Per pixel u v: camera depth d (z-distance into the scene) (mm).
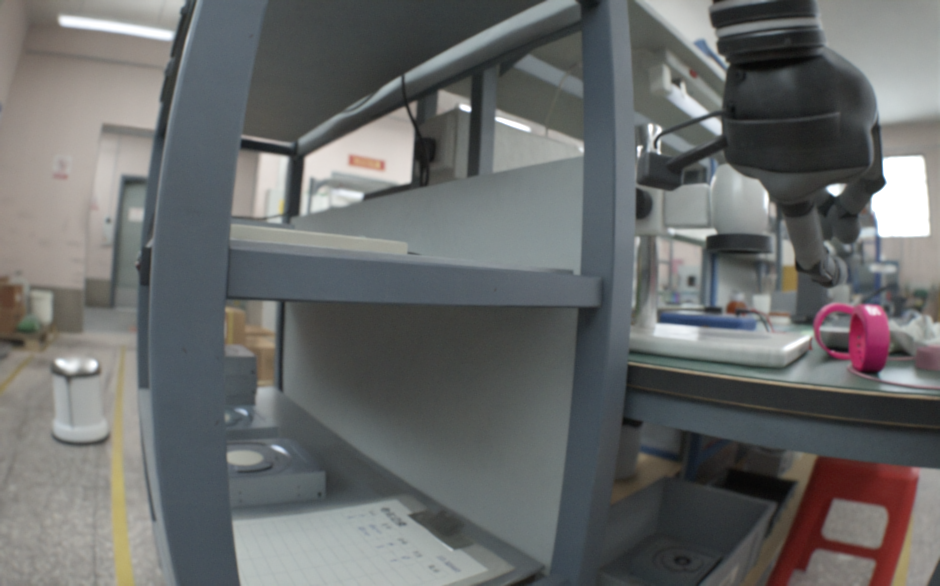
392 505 579
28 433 1469
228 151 229
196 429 217
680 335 534
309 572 398
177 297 214
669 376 437
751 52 176
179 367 213
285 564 405
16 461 1192
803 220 209
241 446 629
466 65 654
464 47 661
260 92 827
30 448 1343
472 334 605
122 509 1173
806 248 222
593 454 430
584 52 471
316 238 345
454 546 478
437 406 652
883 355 325
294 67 721
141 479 1425
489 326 581
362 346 837
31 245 3705
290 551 432
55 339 3520
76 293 4043
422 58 689
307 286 267
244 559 398
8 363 2373
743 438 384
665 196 608
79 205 4059
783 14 158
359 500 591
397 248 387
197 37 214
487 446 567
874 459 276
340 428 896
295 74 750
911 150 4645
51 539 857
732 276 1813
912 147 4558
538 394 510
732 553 669
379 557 446
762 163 206
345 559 434
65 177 3936
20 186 3591
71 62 3845
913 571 717
